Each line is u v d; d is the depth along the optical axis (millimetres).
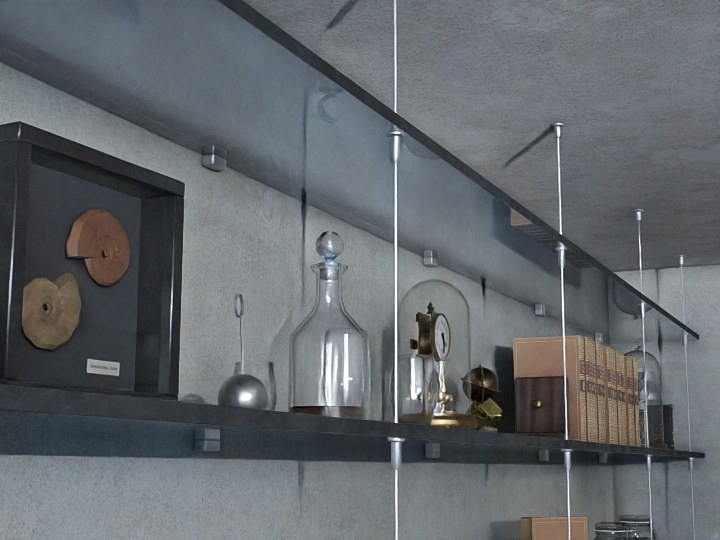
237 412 855
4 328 787
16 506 987
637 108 1793
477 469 2114
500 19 1440
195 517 1241
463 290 2112
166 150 1240
